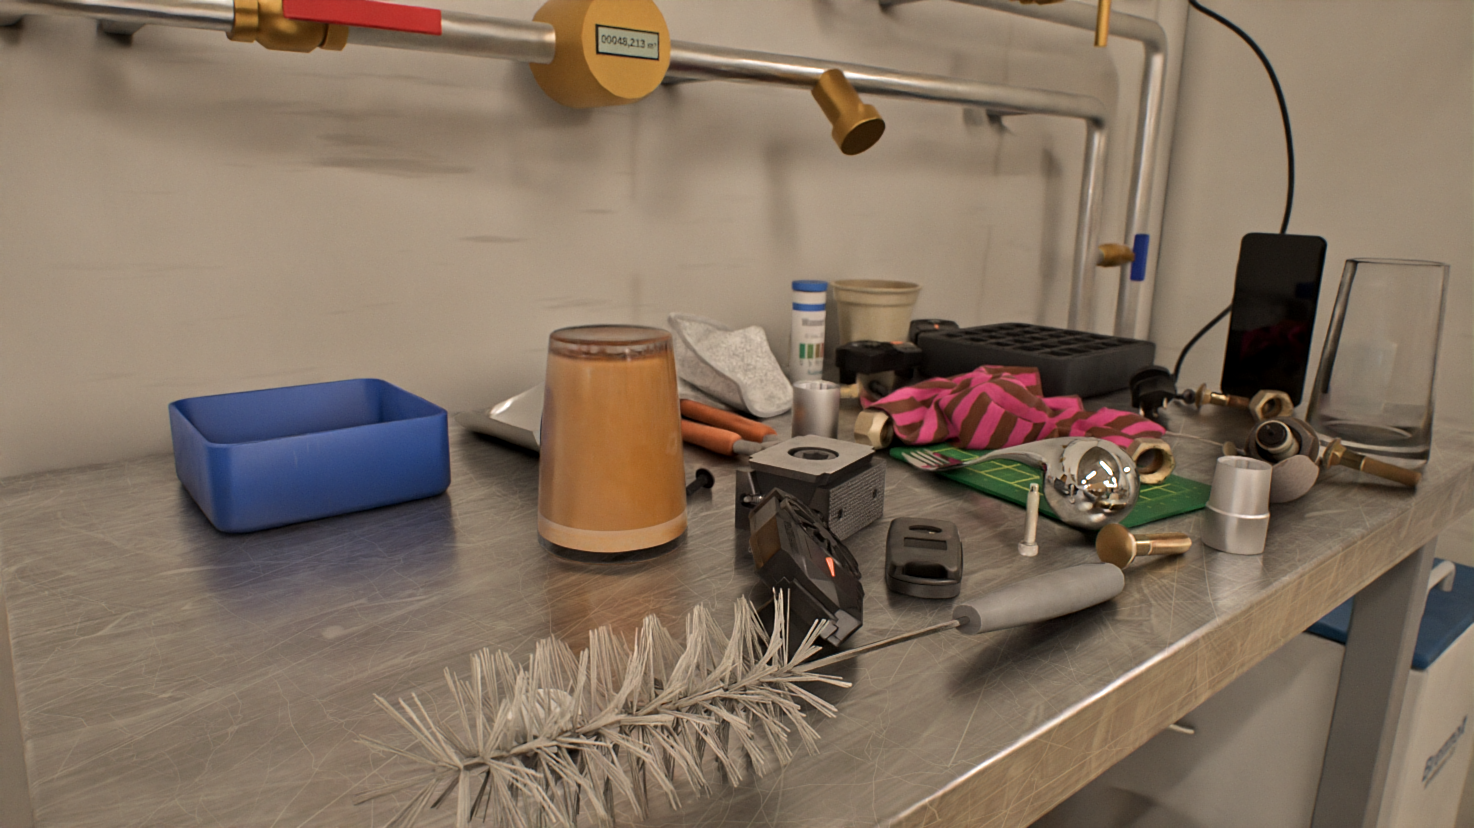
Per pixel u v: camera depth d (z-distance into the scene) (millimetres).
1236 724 1037
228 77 623
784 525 387
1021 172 1194
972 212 1147
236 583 431
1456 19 1132
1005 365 852
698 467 620
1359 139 1227
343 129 674
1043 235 1252
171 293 626
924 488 586
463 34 627
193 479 517
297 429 615
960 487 589
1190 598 434
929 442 664
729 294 930
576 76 667
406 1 684
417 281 730
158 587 426
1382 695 768
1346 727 793
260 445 482
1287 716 993
